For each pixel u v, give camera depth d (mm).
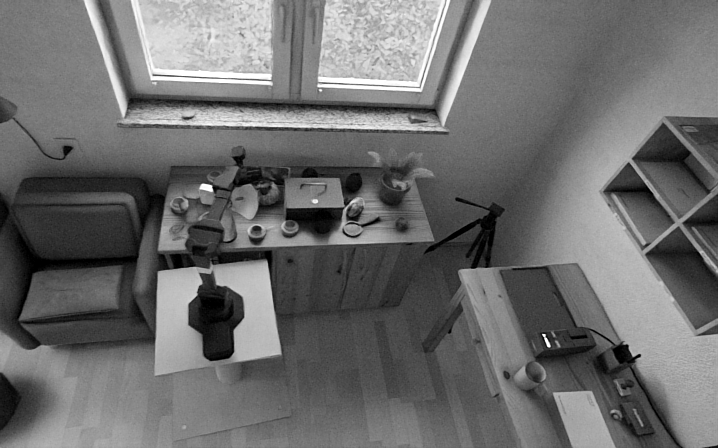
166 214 1822
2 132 1734
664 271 1362
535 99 2028
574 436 1503
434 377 2331
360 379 2261
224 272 1761
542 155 2286
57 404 1969
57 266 1922
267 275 1785
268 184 1873
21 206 1723
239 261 1994
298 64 1846
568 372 1657
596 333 1789
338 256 1985
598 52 1874
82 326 1836
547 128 2191
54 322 1796
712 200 1195
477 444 2147
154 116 1800
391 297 2391
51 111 1693
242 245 1786
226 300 1585
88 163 1918
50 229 1776
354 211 1941
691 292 1324
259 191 1875
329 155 2106
